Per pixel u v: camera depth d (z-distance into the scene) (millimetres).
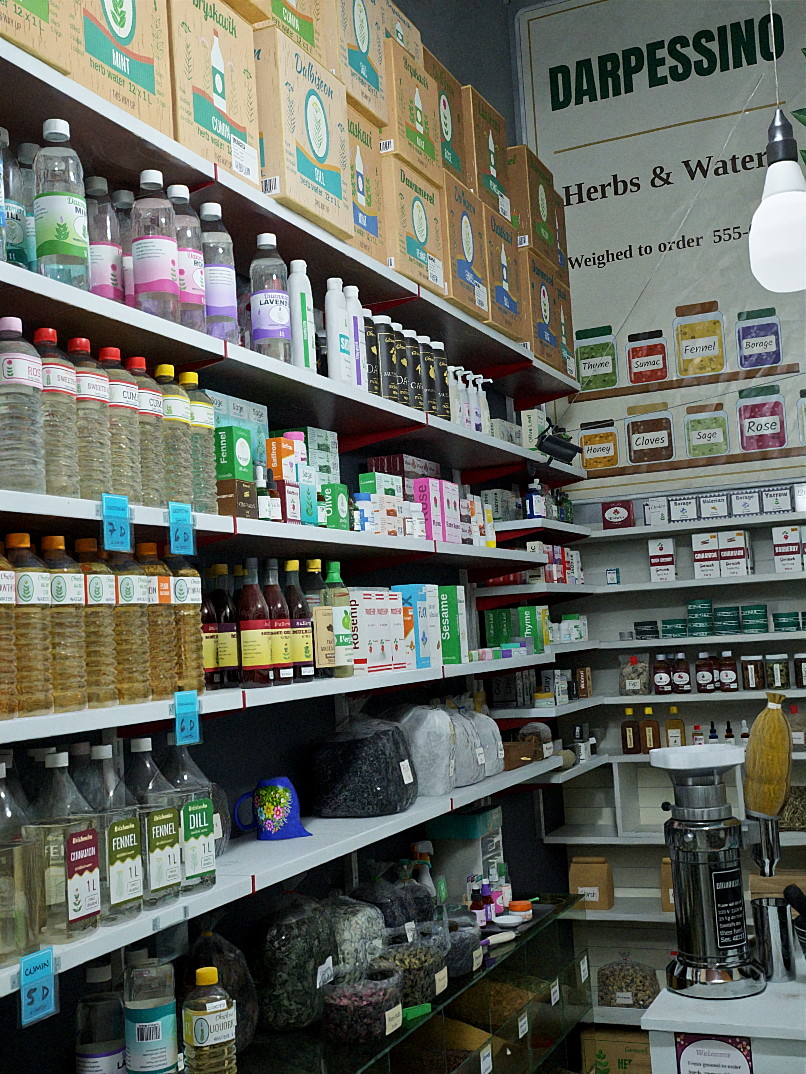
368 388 3004
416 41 3445
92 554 2164
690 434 4877
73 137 2148
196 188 2391
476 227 3652
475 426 3695
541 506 4225
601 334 5034
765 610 4518
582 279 5078
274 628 2487
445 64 4513
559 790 5004
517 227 4231
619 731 4944
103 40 2108
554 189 4687
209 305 2399
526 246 4216
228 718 2818
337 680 2655
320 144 2740
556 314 4469
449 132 3630
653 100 4989
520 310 3968
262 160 2593
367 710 3472
